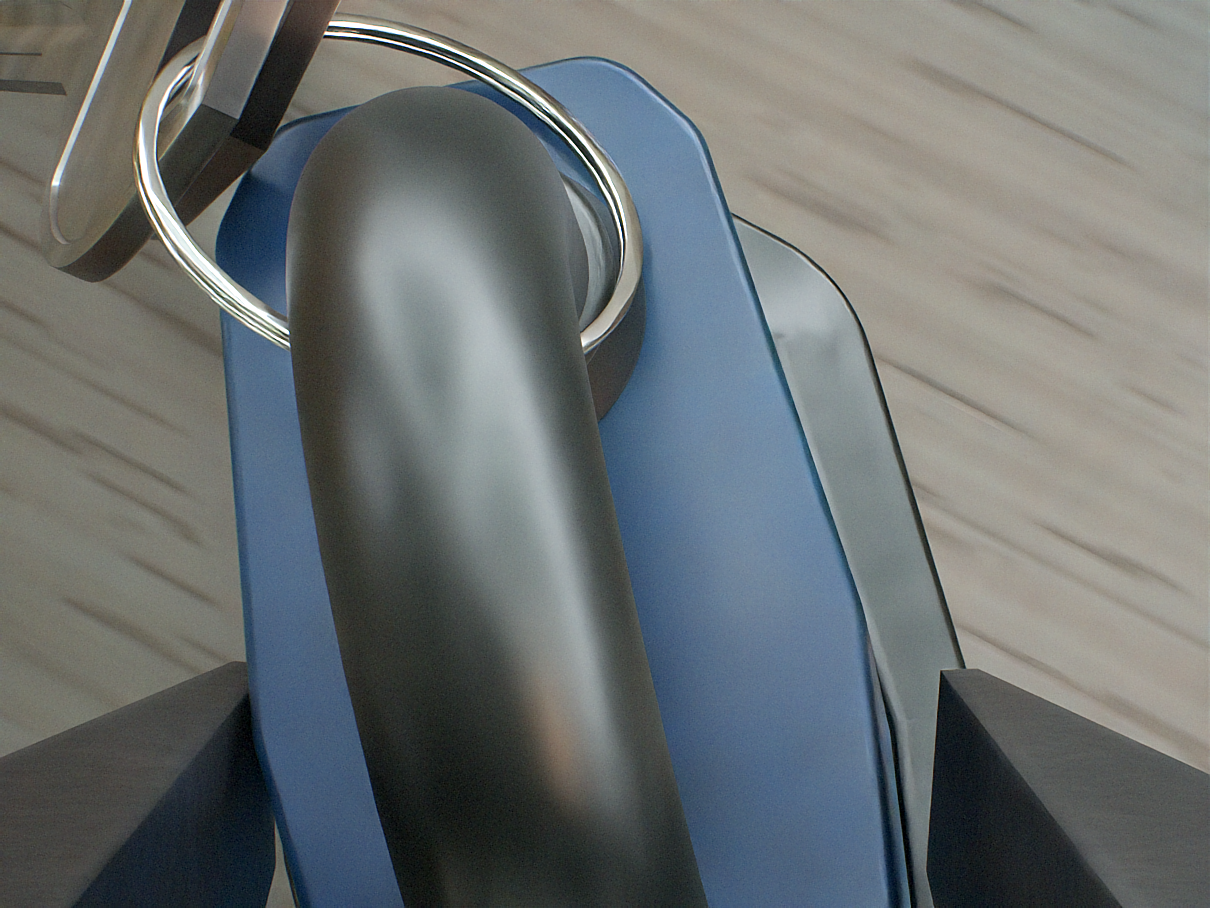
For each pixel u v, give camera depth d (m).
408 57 0.198
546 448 0.108
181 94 0.132
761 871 0.133
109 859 0.116
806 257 0.170
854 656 0.134
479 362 0.109
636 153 0.139
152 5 0.143
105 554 0.193
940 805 0.145
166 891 0.126
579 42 0.197
